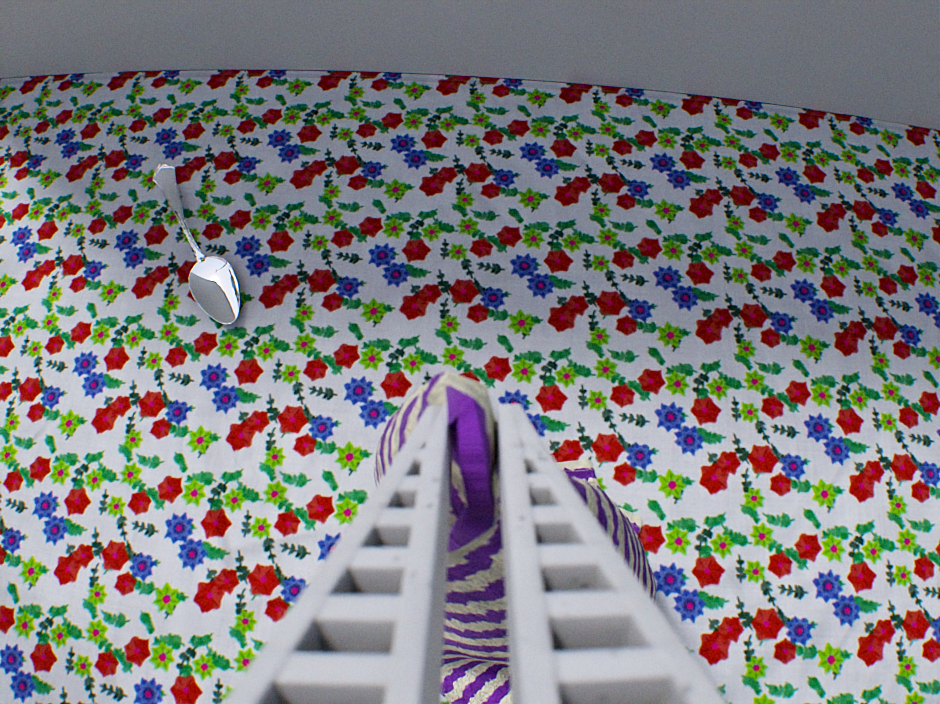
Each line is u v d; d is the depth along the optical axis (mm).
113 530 451
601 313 514
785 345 502
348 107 600
